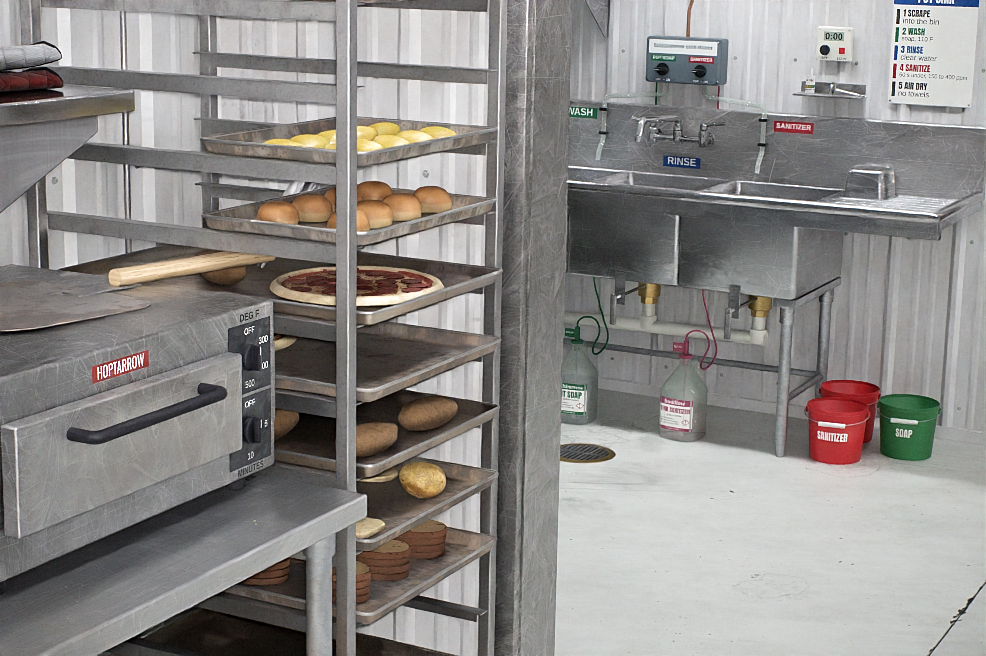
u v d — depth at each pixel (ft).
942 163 20.734
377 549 10.465
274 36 11.468
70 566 8.194
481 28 10.755
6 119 8.691
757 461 20.433
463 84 10.889
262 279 10.622
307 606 9.370
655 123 22.132
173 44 11.536
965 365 21.248
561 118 11.038
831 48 21.177
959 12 20.488
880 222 19.313
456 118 10.953
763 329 21.172
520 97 10.641
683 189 20.279
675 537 17.822
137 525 8.766
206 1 9.496
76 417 7.796
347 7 8.995
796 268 19.990
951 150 20.658
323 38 11.303
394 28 11.047
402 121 10.805
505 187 10.796
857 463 20.428
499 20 10.422
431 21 10.916
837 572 16.930
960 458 20.698
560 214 11.184
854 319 21.788
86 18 10.792
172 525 8.776
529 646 11.524
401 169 11.142
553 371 11.361
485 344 10.559
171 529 8.718
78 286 9.415
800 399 22.295
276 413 10.226
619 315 23.283
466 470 11.027
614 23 22.539
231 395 8.796
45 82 9.288
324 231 9.432
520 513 11.216
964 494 19.366
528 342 10.996
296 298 9.957
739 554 17.370
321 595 9.322
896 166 20.994
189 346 8.617
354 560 9.665
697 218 20.412
